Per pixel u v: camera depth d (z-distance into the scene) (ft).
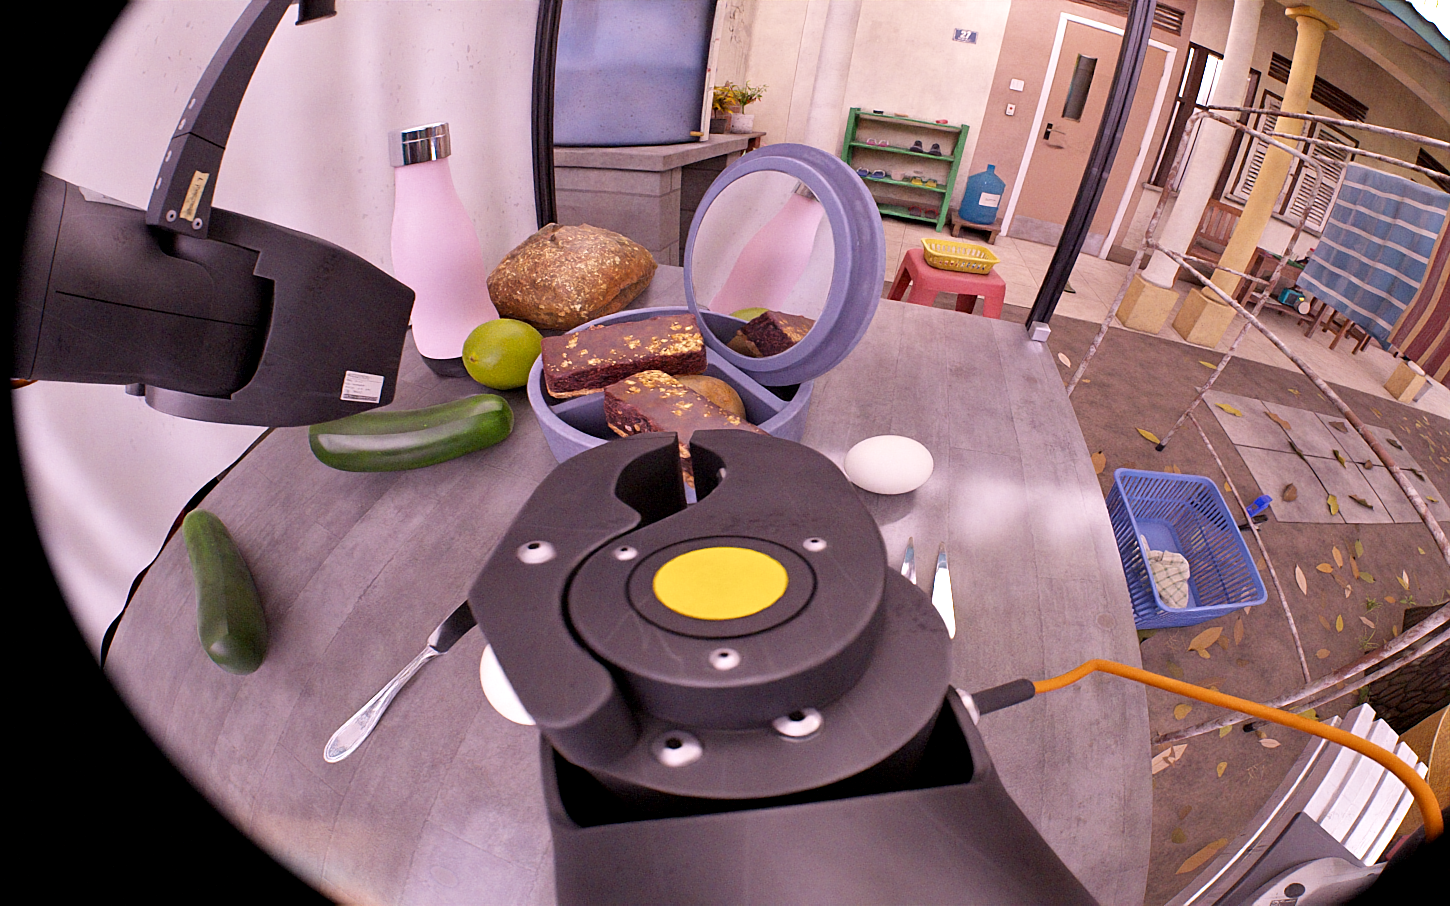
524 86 1.366
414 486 0.748
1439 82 2.970
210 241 0.202
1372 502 3.975
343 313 0.404
